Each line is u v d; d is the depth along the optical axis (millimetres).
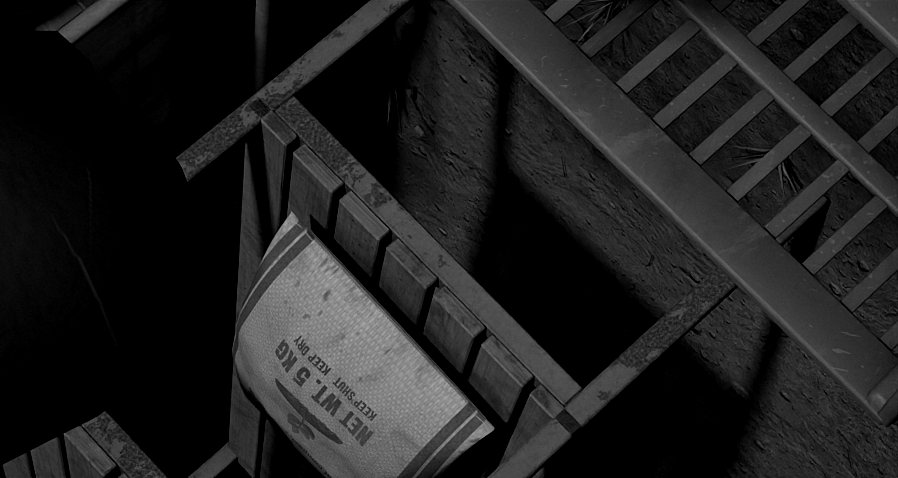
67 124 72
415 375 2744
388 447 2781
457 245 3826
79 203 71
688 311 2695
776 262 1397
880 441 3103
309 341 2778
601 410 2653
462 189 3646
